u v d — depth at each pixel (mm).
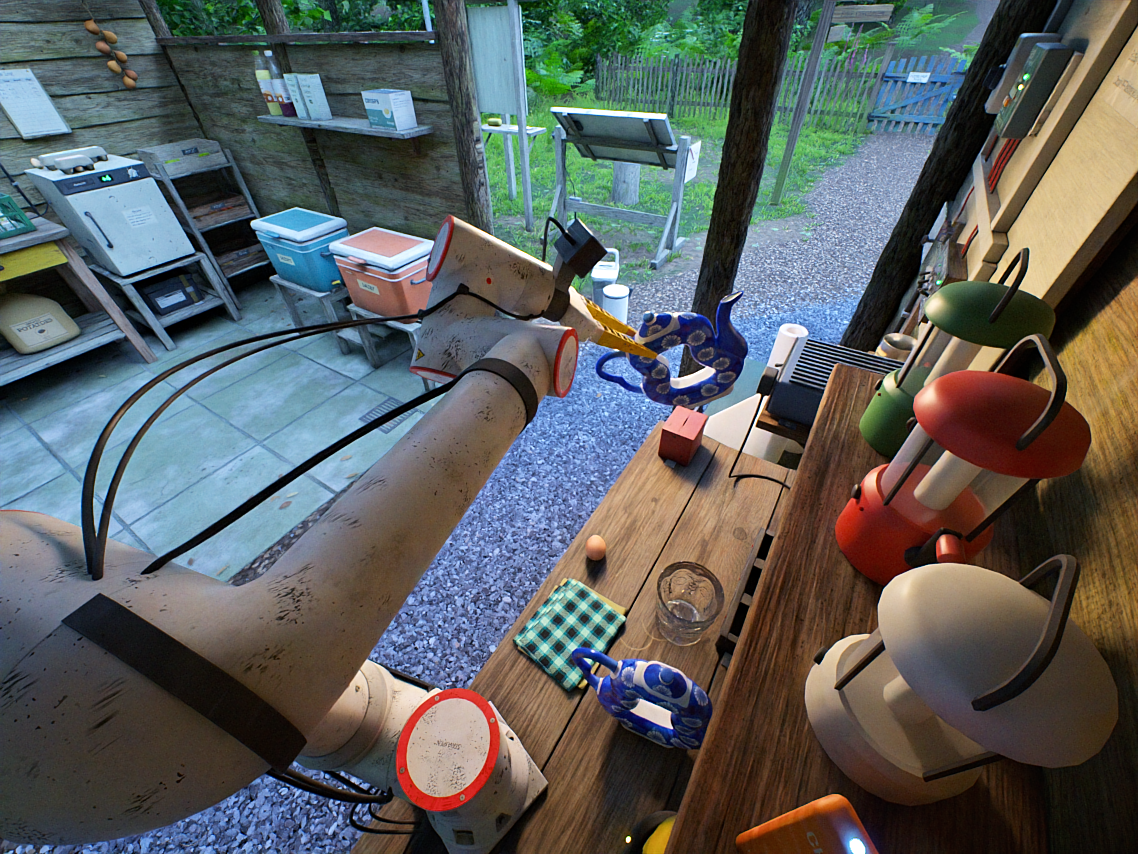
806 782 288
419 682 574
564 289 586
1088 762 292
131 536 1969
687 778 655
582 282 3728
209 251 3217
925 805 278
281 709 206
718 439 1443
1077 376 461
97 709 177
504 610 1711
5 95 2465
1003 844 265
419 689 568
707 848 267
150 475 2235
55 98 2637
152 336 3247
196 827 1255
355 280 2416
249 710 194
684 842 269
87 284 2598
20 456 2358
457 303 501
